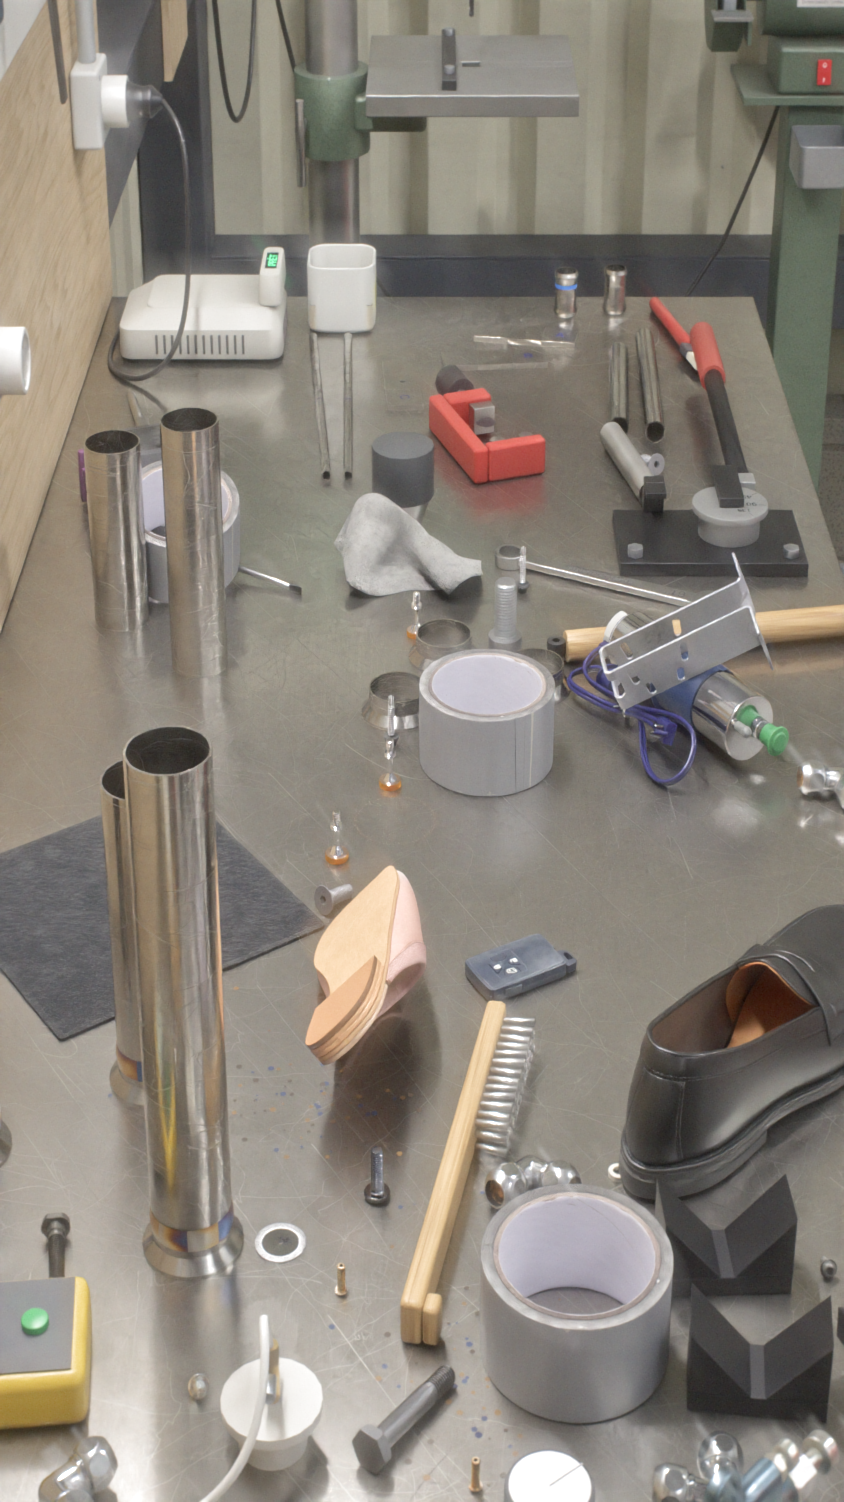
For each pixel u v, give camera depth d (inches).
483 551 86.56
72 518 89.14
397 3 160.07
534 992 63.77
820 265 150.94
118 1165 57.89
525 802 71.92
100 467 78.90
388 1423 49.82
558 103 115.52
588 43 159.44
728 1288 53.87
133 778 49.39
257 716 76.44
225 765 73.86
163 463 75.91
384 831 70.59
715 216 165.98
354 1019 57.05
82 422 96.89
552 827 70.72
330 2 117.66
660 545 85.75
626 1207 52.80
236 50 160.03
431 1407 51.13
